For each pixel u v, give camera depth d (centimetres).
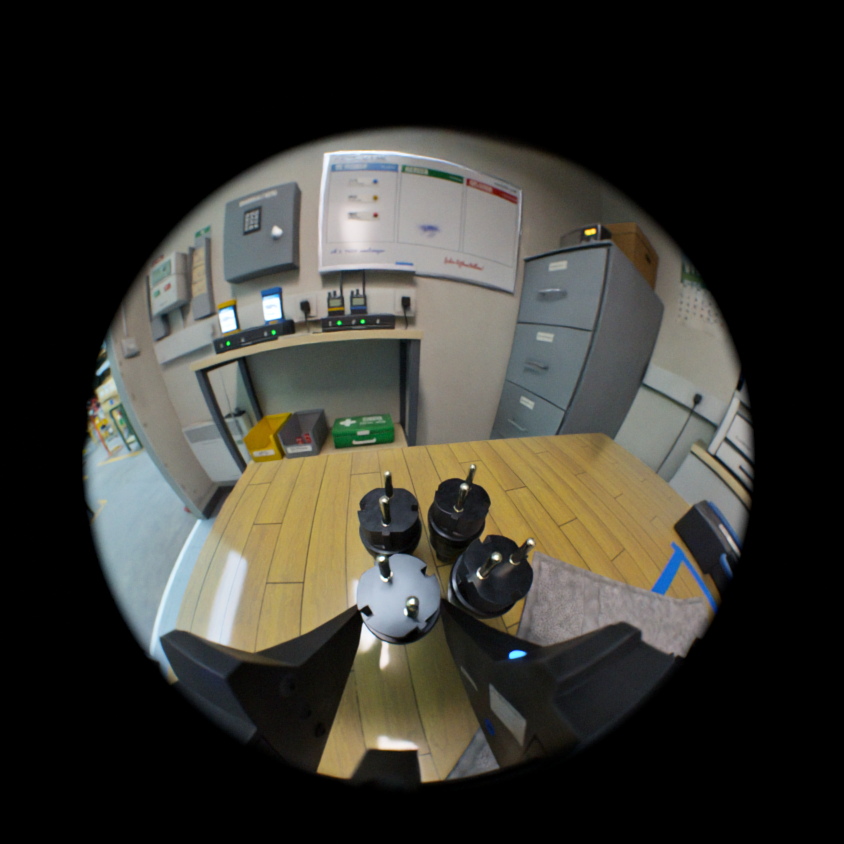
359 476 23.6
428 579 7.3
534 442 33.2
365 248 48.7
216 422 48.4
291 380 74.5
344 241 45.1
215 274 34.8
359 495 21.0
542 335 63.8
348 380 81.9
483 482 23.7
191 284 30.3
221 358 37.4
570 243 39.7
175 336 38.4
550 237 50.0
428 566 14.8
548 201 36.0
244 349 38.9
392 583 7.0
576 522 18.2
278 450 66.5
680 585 8.3
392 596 6.6
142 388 35.3
